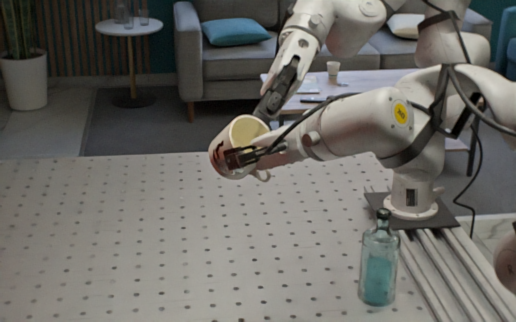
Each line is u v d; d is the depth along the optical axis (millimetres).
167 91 5042
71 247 1562
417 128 901
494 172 3840
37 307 1360
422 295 1385
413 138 884
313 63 4374
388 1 1343
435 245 1522
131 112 4649
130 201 1763
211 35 4383
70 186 1837
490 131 4388
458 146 3758
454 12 1489
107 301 1380
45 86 4700
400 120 867
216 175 1904
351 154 926
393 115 860
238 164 1015
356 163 1981
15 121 4498
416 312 1354
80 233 1618
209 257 1528
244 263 1507
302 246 1573
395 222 1600
